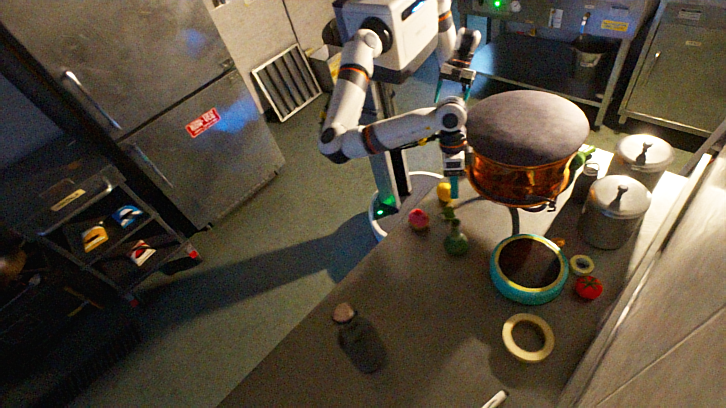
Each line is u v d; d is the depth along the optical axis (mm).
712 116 1931
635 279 807
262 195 2679
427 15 1187
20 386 2077
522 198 946
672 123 2083
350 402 863
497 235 1069
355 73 997
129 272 2209
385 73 1208
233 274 2268
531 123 877
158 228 2410
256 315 2047
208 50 1921
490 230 1085
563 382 796
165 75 1827
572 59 2382
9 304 1933
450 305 964
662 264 721
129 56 1684
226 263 2337
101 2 1531
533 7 2136
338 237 2279
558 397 772
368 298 1028
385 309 996
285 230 2411
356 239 2240
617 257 949
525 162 825
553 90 2414
